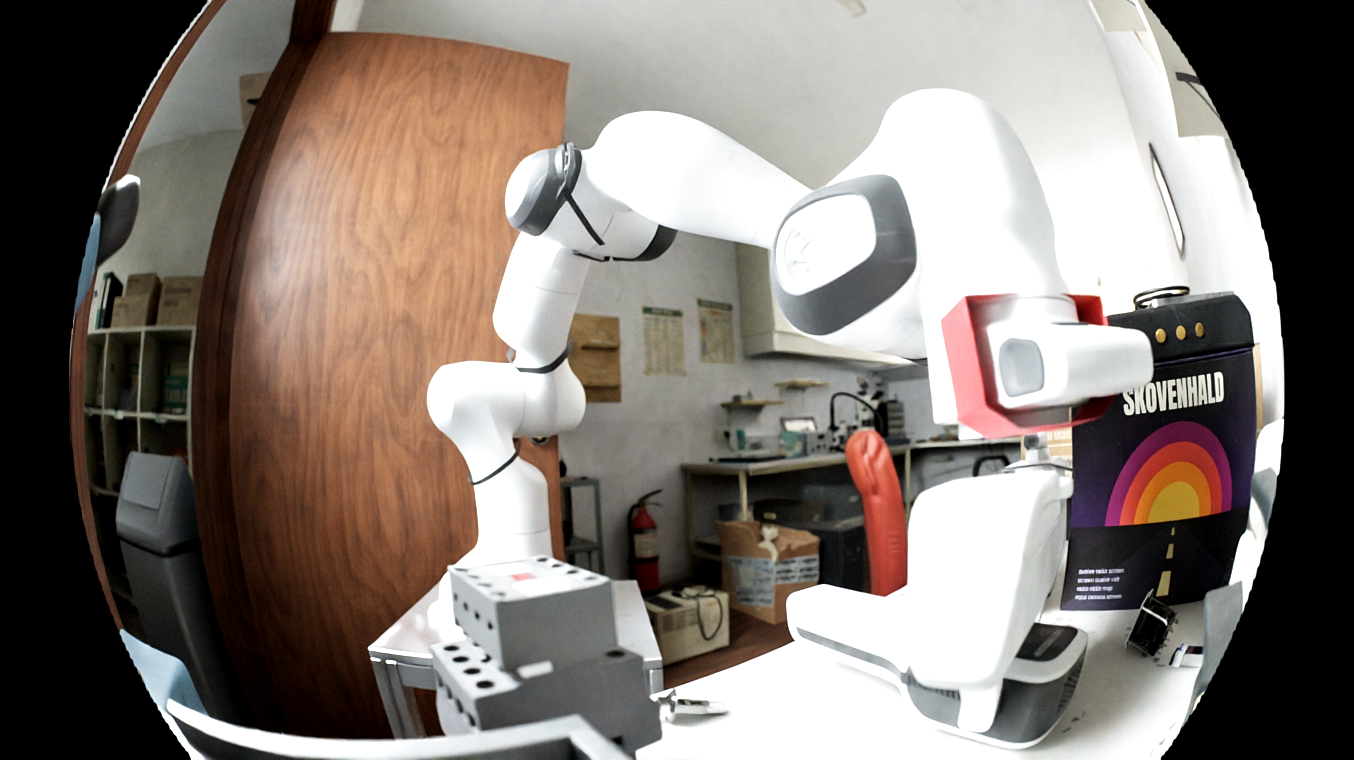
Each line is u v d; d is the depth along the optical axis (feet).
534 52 6.382
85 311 0.359
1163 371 0.803
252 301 2.689
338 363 3.117
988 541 0.462
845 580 7.805
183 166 4.664
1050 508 0.688
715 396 11.377
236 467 2.528
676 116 1.424
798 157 10.178
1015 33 4.874
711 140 1.332
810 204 0.857
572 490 9.247
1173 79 0.670
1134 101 4.009
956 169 0.651
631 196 1.469
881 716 0.781
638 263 10.553
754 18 5.876
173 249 4.803
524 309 2.166
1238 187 0.798
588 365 9.639
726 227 1.445
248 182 2.675
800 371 13.083
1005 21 4.685
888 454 4.162
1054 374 0.455
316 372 3.007
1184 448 0.728
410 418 3.420
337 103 3.056
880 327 0.873
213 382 2.523
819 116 8.514
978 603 0.448
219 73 3.644
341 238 3.154
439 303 3.619
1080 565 0.984
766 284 11.333
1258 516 0.190
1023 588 0.427
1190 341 0.714
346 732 2.620
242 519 2.501
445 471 3.537
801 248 0.884
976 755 0.547
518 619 0.516
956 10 4.858
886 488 4.134
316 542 2.861
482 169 3.875
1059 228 12.297
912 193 0.732
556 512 4.021
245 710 2.510
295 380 2.900
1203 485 0.648
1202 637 0.390
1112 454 0.941
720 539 8.674
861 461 4.250
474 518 3.624
